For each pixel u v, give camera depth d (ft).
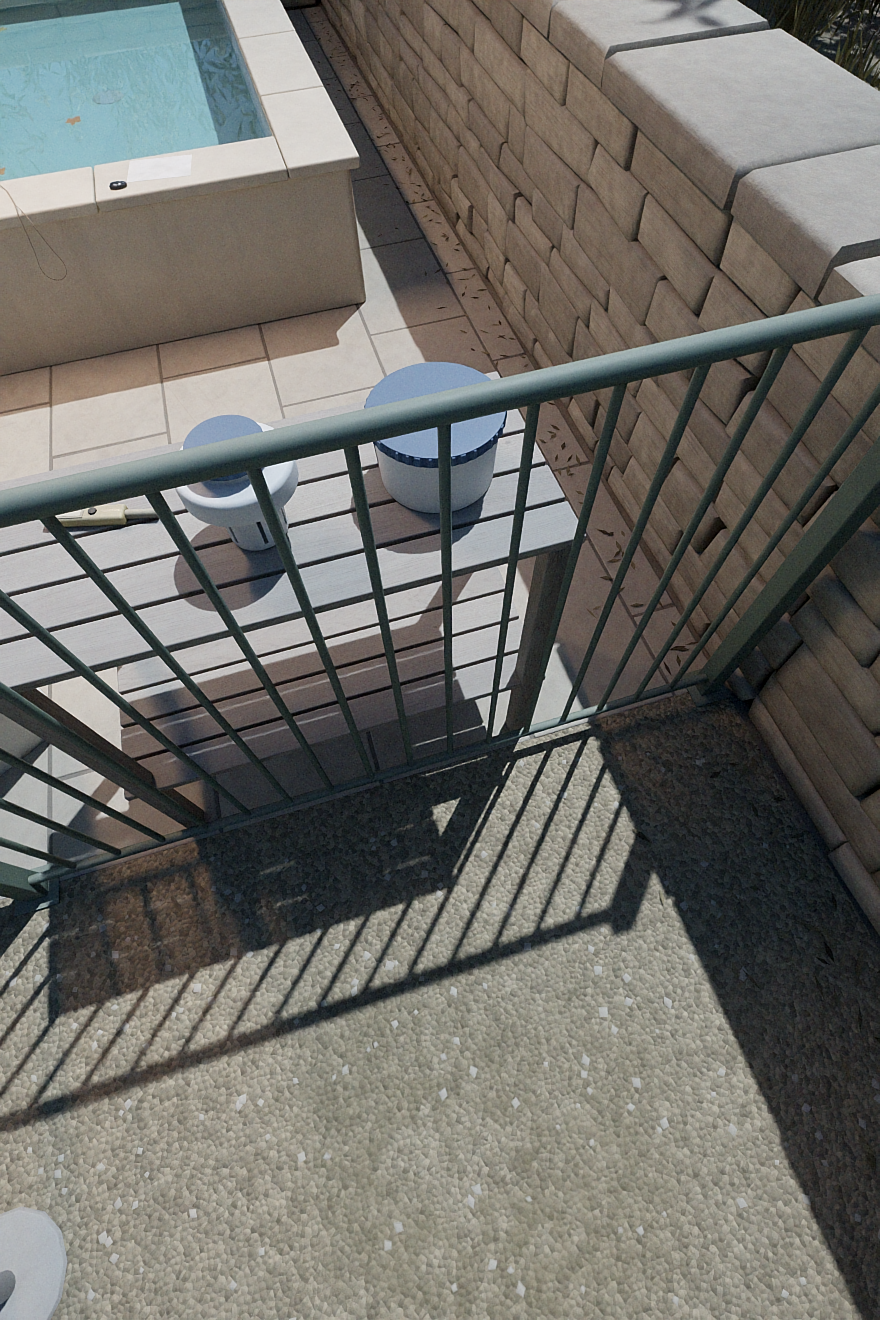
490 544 3.088
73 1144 4.017
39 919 4.685
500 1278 3.662
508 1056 4.196
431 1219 3.798
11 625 2.918
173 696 4.468
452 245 9.021
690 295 4.562
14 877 4.417
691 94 4.227
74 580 3.074
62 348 7.729
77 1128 4.057
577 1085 4.109
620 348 5.687
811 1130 3.967
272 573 3.054
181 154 6.959
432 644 4.630
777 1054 4.168
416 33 8.640
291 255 7.608
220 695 4.463
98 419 7.369
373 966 4.480
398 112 10.317
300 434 1.934
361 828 4.963
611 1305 3.596
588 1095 4.082
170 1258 3.738
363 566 3.040
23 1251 3.750
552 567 3.258
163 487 1.916
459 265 8.767
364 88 11.674
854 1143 3.930
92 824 5.022
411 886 4.740
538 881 4.738
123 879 4.813
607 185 5.182
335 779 5.158
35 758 5.311
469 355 7.795
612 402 2.234
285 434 1.930
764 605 4.281
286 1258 3.726
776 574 4.080
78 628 2.901
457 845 4.882
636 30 4.799
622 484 6.381
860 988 4.344
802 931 4.529
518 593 6.022
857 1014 4.269
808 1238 3.718
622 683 5.526
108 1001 4.409
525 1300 3.614
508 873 4.771
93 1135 4.037
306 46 12.725
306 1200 3.855
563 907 4.644
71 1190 3.904
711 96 4.205
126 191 6.583
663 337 5.009
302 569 3.039
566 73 5.351
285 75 7.937
